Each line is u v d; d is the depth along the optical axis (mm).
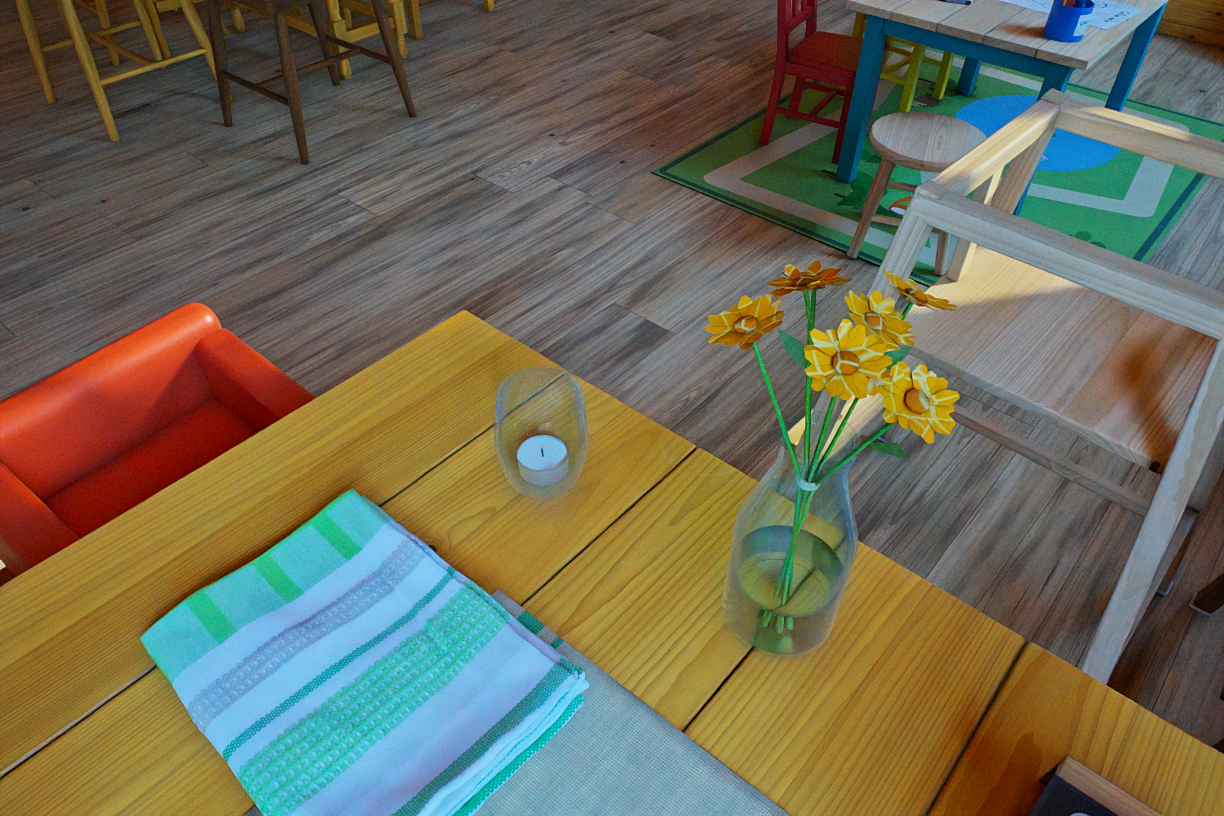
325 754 474
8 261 2187
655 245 2268
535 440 653
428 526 614
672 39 3349
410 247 2250
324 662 514
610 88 3003
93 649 539
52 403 854
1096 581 1494
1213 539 1564
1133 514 1606
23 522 781
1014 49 1988
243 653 516
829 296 2106
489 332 778
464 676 509
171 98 2912
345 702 497
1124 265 855
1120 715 513
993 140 1057
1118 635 1019
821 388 371
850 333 378
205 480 644
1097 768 489
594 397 715
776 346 1962
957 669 534
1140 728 507
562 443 649
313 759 472
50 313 2029
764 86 3027
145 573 582
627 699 516
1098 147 2694
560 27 3434
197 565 587
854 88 2344
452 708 495
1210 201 2463
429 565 560
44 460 868
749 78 3078
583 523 617
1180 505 907
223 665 511
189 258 2204
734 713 512
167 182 2491
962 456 1712
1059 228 2338
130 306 2052
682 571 587
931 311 1125
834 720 509
